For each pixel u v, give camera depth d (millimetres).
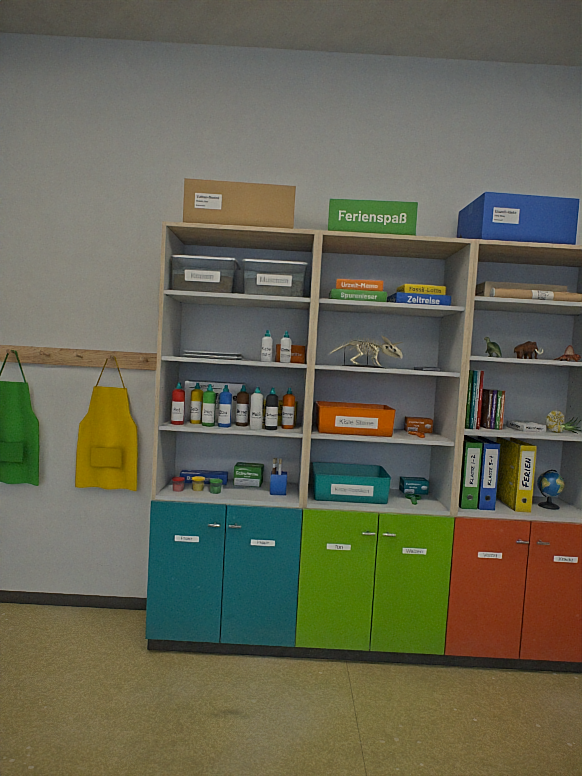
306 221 2670
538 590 2365
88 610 2767
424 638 2379
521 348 2449
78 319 2702
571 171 2655
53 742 1833
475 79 2624
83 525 2774
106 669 2267
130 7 2362
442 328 2644
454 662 2439
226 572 2358
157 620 2372
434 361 2697
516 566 2357
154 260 2682
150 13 2396
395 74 2622
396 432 2578
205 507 2338
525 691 2278
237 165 2651
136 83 2624
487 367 2699
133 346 2711
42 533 2776
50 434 2741
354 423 2387
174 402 2399
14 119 2635
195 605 2368
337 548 2350
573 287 2673
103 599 2795
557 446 2727
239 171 2653
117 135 2641
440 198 2663
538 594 2366
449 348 2507
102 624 2634
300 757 1828
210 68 2620
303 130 2640
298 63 2618
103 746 1828
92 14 2427
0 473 2714
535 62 2608
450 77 2624
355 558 2354
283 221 2311
